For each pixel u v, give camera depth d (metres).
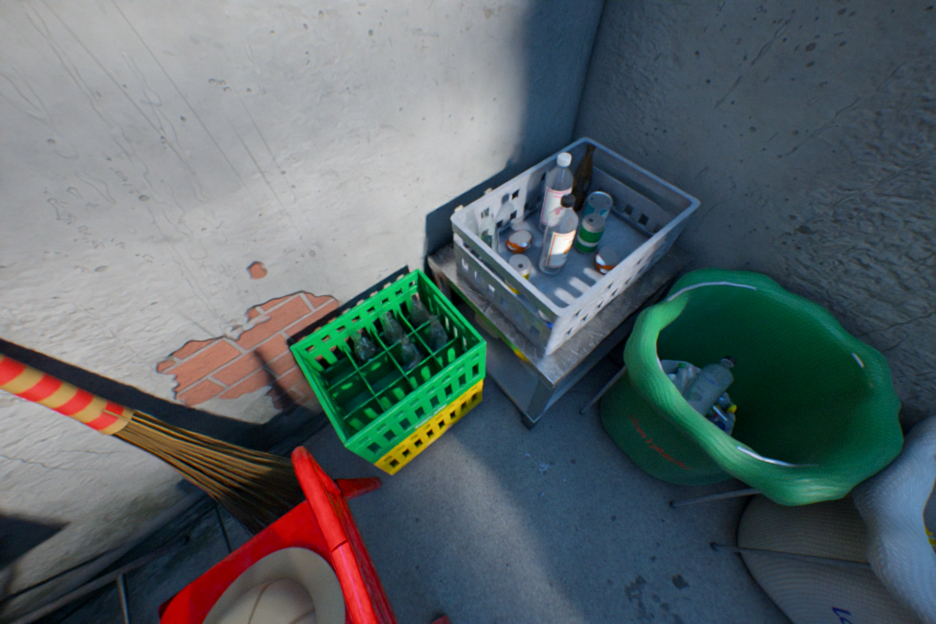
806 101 0.725
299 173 0.687
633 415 1.020
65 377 0.662
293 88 0.587
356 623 0.426
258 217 0.691
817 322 0.871
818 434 0.831
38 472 0.758
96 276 0.585
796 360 0.949
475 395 1.331
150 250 0.608
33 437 0.702
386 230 0.941
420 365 1.003
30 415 0.670
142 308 0.663
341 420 0.878
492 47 0.783
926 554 0.619
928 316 0.771
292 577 0.743
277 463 1.024
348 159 0.735
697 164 0.946
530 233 1.067
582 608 1.015
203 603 0.750
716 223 0.992
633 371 0.833
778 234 0.888
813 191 0.792
